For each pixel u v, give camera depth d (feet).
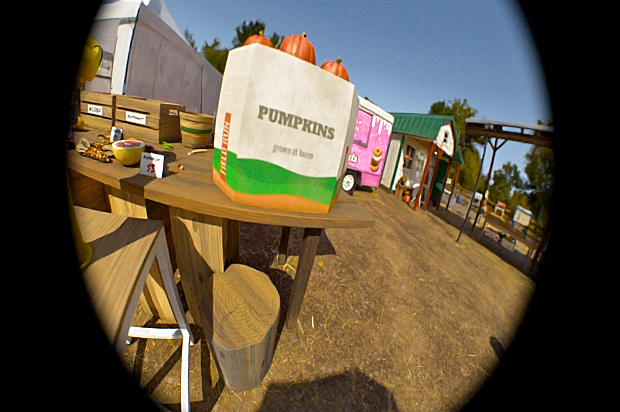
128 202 1.187
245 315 1.476
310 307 3.373
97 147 0.888
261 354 1.339
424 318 3.173
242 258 4.147
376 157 13.825
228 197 1.581
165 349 1.259
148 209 1.370
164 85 7.146
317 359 2.218
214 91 17.003
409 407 1.210
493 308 2.742
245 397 1.294
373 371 2.013
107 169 0.854
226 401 1.123
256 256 4.438
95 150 0.790
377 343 2.615
